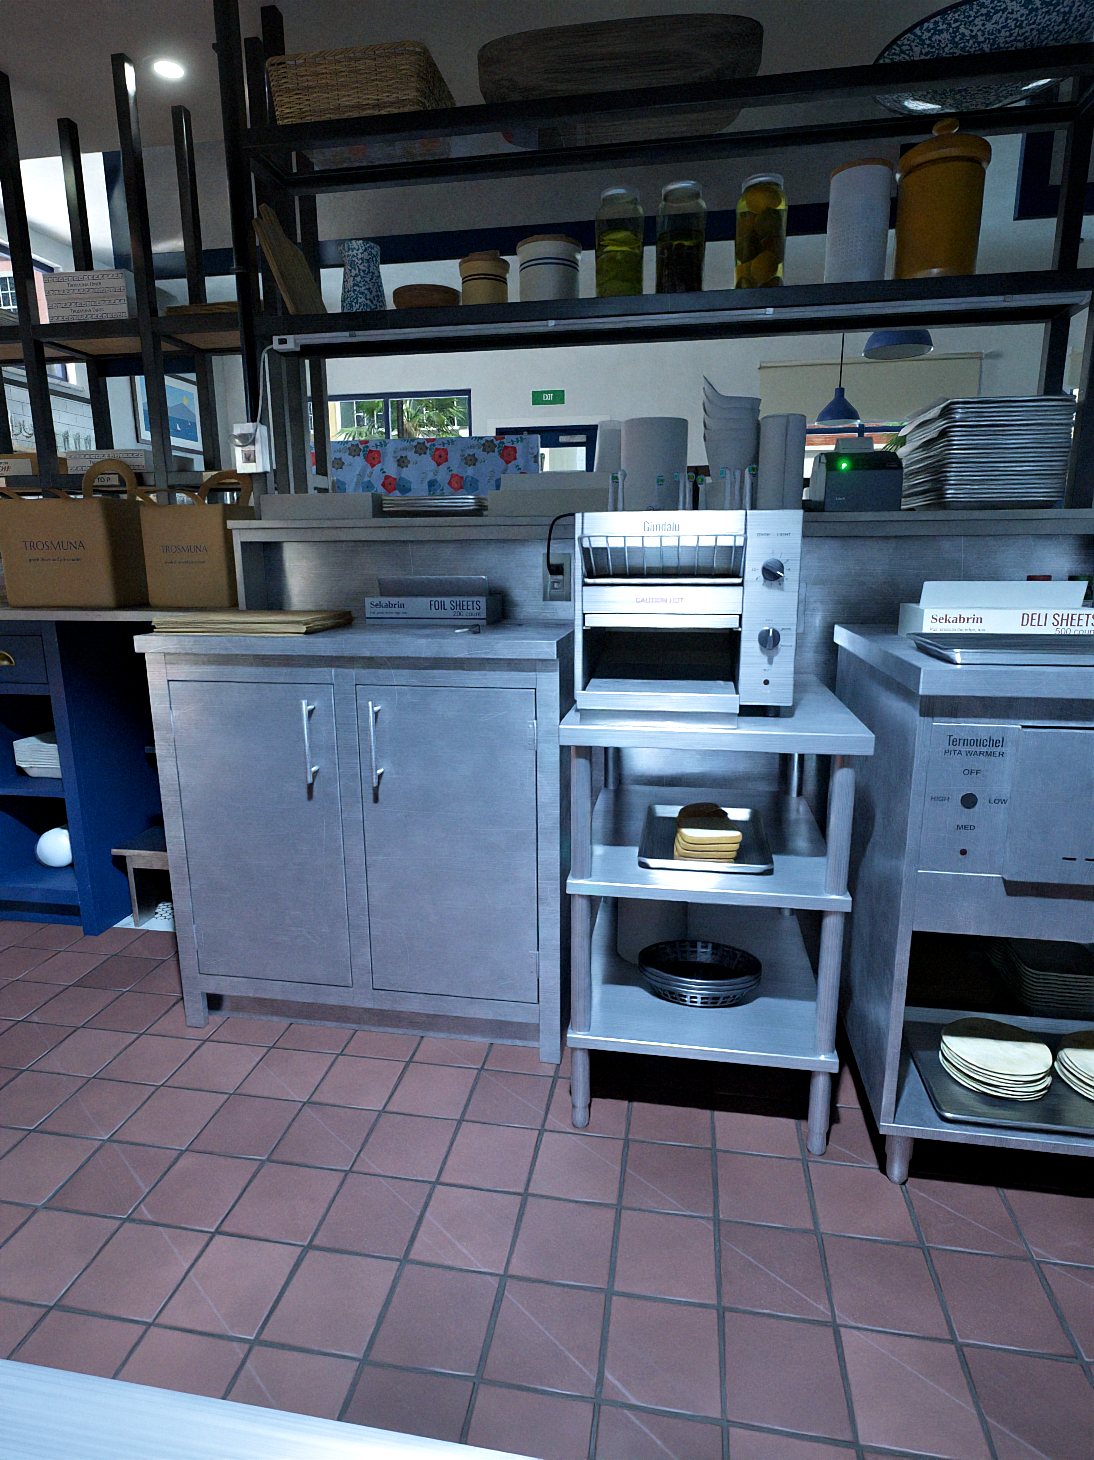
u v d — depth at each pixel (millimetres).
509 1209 1329
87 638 2214
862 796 1508
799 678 1802
